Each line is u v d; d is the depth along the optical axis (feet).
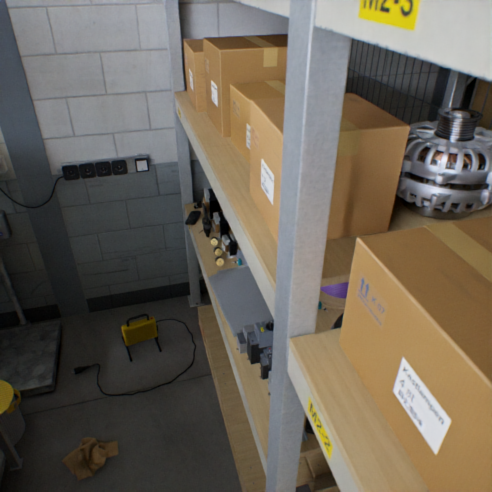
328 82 1.899
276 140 2.942
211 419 7.278
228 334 5.390
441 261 2.070
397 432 2.141
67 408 7.460
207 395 7.679
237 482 6.401
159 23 6.827
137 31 6.805
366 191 3.157
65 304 9.187
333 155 2.107
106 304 9.492
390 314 2.039
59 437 7.005
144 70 7.139
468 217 3.612
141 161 7.793
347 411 2.290
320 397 2.363
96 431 7.095
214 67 5.063
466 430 1.629
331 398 2.357
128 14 6.647
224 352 7.895
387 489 1.952
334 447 2.248
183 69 7.294
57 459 6.696
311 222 2.294
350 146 2.921
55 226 8.177
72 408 7.460
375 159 3.025
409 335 1.909
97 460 6.551
